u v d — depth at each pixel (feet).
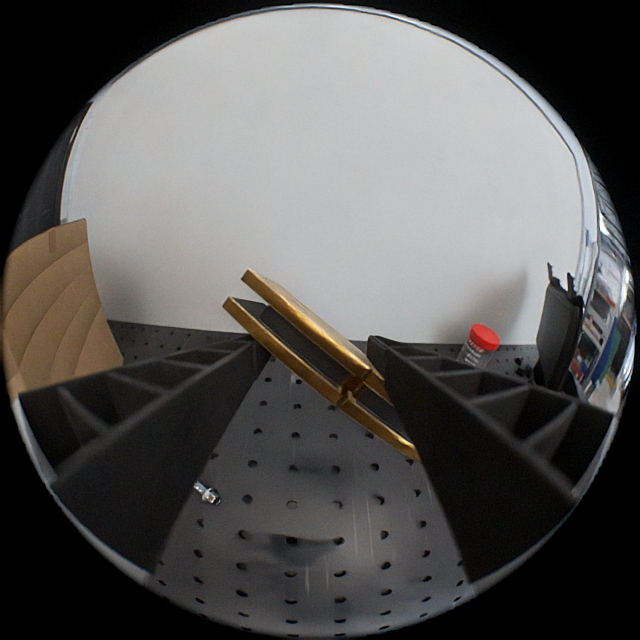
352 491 0.627
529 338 1.552
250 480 0.632
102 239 0.947
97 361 0.607
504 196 0.848
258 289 0.266
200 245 1.101
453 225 1.031
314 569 0.315
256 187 0.944
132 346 1.147
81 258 0.501
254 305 0.329
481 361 1.097
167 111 0.520
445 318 1.395
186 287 1.245
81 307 0.514
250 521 0.475
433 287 1.264
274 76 0.519
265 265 1.191
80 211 0.713
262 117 0.705
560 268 1.046
